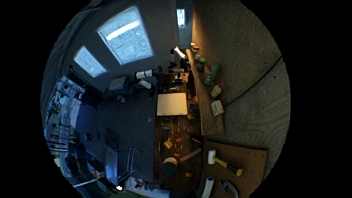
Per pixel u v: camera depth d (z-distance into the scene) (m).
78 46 0.509
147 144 1.618
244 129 0.192
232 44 0.196
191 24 1.743
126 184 0.964
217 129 0.374
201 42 0.568
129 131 1.819
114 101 2.351
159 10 0.446
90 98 1.924
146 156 1.490
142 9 0.407
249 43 0.098
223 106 0.397
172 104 0.928
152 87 0.990
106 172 0.636
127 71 1.575
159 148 0.774
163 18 0.564
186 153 0.718
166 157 0.735
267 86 0.079
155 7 0.400
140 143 1.649
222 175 0.210
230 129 0.302
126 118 1.993
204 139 0.713
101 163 1.429
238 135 0.225
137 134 1.756
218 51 0.345
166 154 0.751
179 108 0.893
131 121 1.930
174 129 0.863
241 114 0.226
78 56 1.364
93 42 0.636
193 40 0.800
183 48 2.965
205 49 0.533
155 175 0.639
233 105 0.292
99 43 0.717
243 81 0.201
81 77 1.370
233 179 0.119
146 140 1.663
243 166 0.111
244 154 0.136
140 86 2.231
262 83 0.100
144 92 2.241
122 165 1.410
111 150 0.814
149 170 1.317
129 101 2.212
